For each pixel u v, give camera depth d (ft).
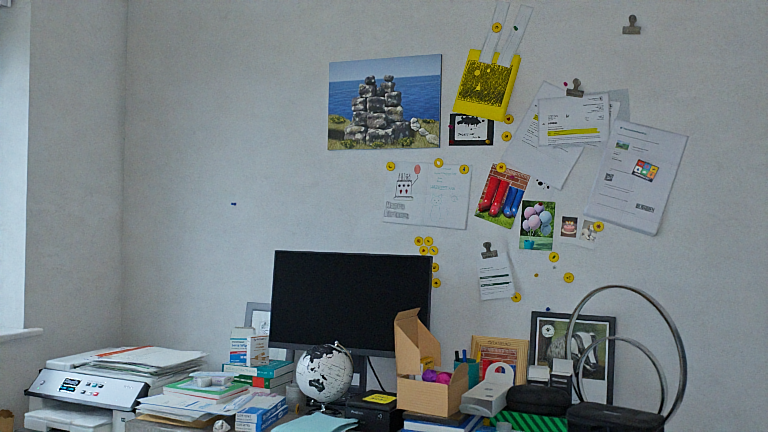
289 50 7.943
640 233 6.441
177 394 6.586
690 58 6.291
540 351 6.691
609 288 6.543
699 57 6.262
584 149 6.647
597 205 6.580
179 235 8.526
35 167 7.634
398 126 7.340
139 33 8.810
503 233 6.946
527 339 6.839
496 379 6.486
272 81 8.027
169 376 7.049
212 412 6.099
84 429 6.588
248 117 8.151
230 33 8.265
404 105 7.316
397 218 7.382
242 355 7.416
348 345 6.992
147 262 8.717
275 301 7.294
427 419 5.785
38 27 7.636
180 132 8.538
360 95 7.518
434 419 5.758
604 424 5.309
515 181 6.903
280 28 7.993
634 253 6.459
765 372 6.028
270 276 8.007
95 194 8.444
